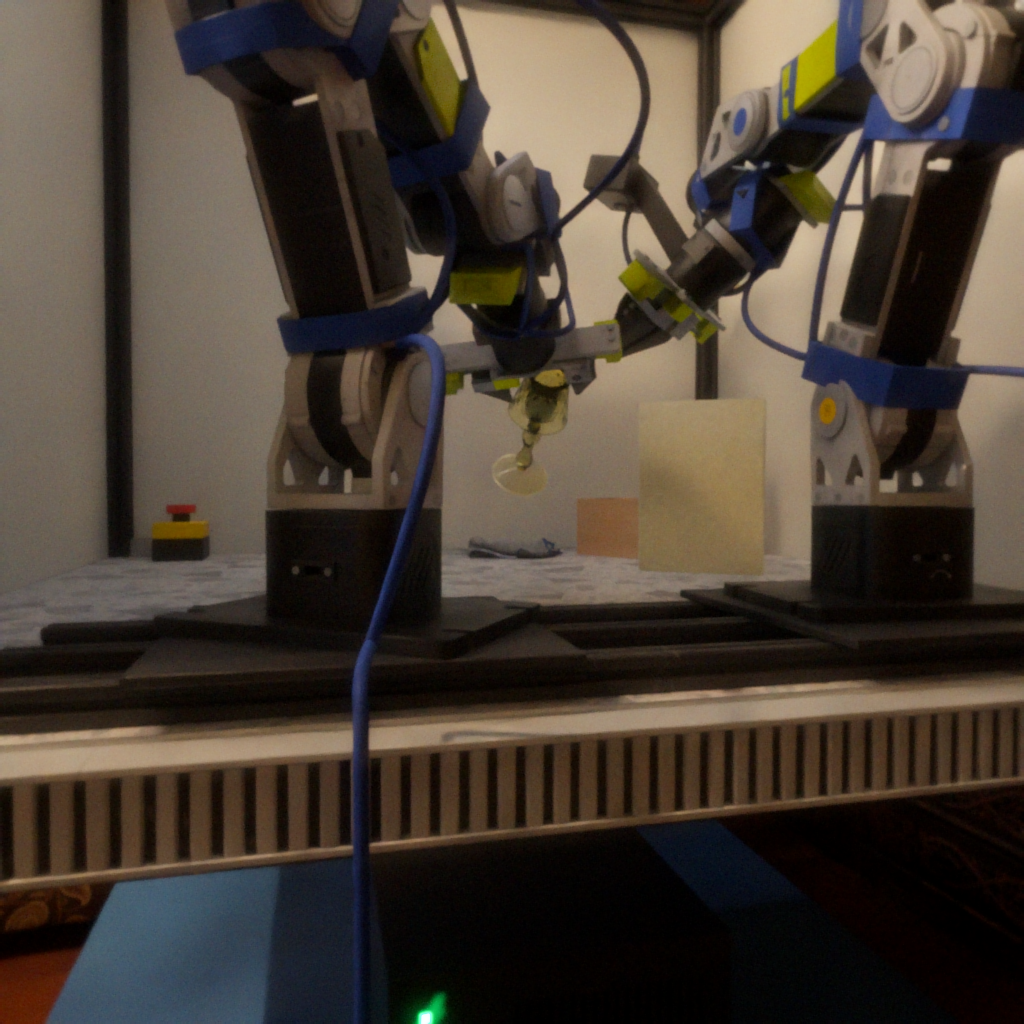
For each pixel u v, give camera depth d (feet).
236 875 3.898
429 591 1.477
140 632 1.601
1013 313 2.644
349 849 1.072
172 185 3.960
